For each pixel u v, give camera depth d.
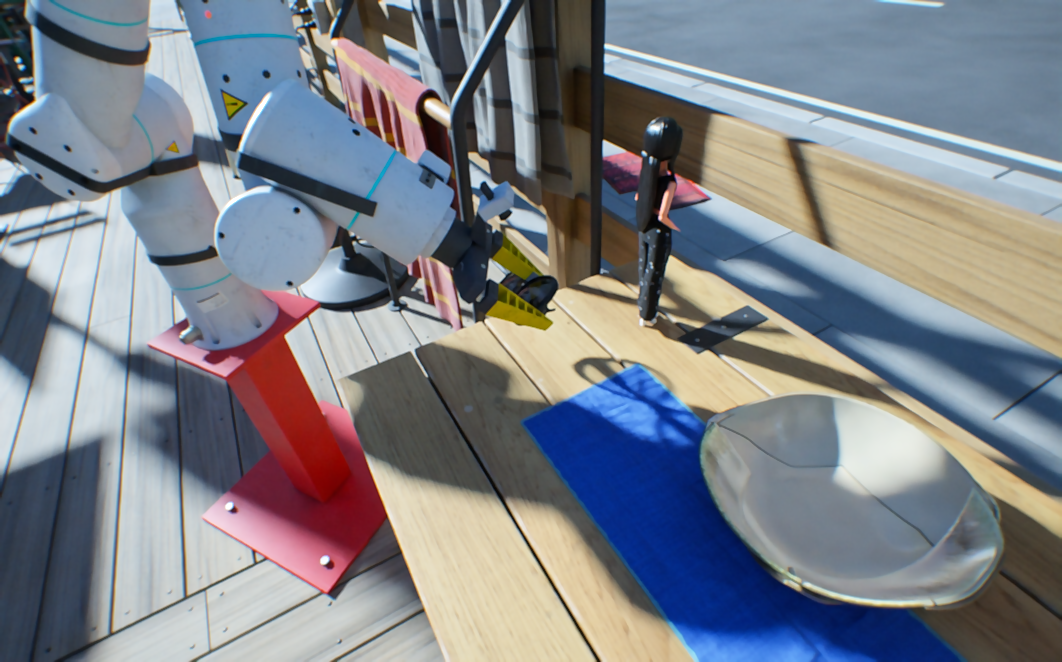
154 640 1.081
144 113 0.727
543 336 0.784
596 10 0.813
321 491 1.258
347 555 1.172
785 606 0.473
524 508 0.571
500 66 1.027
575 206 1.278
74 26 0.561
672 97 0.882
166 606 1.135
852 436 0.563
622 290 0.854
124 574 1.197
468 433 0.656
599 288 0.864
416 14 1.298
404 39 1.922
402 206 0.519
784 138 0.716
